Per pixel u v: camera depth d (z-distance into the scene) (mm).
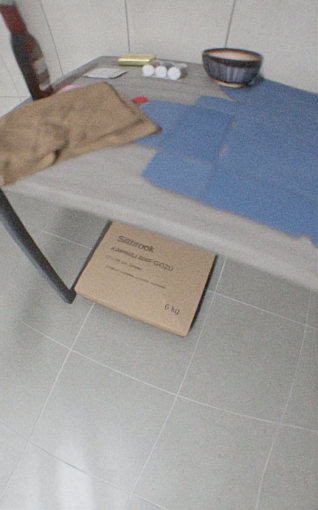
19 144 351
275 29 452
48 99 429
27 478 704
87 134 356
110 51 620
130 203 292
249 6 440
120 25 547
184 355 958
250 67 405
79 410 850
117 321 1022
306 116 427
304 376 892
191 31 508
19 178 320
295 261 256
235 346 970
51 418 826
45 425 809
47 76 429
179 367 936
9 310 1036
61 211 1296
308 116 429
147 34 546
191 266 1024
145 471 737
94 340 984
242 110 410
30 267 1139
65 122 383
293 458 733
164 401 875
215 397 877
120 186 305
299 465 720
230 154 334
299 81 512
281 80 529
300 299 1057
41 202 1333
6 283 1099
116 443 792
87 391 888
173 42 545
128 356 956
